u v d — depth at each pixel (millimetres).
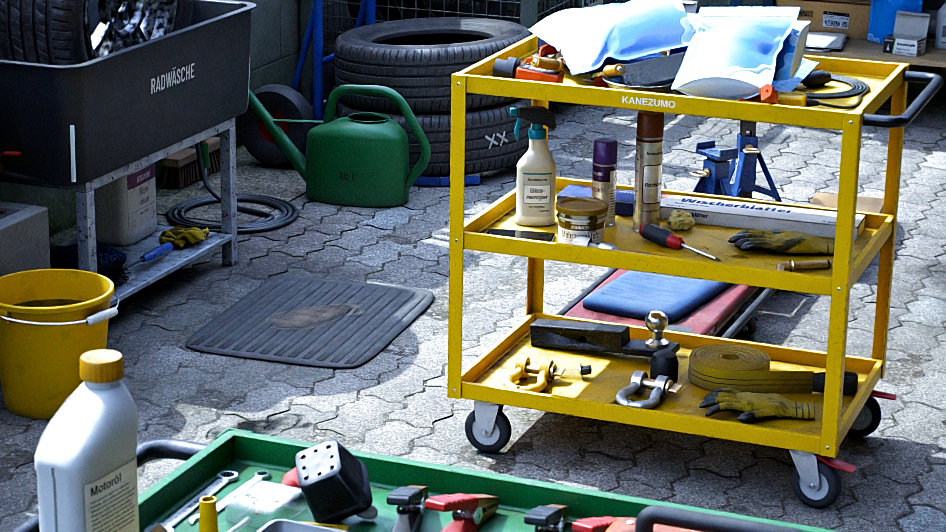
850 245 3871
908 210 6171
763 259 4124
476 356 4895
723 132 7083
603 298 4867
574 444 4380
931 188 6416
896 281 5502
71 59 4813
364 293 5309
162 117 5042
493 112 6341
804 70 4141
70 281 4616
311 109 6466
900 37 7175
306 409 4548
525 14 6765
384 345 4936
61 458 1860
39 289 4613
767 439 4041
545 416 4533
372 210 6080
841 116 3815
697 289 4943
